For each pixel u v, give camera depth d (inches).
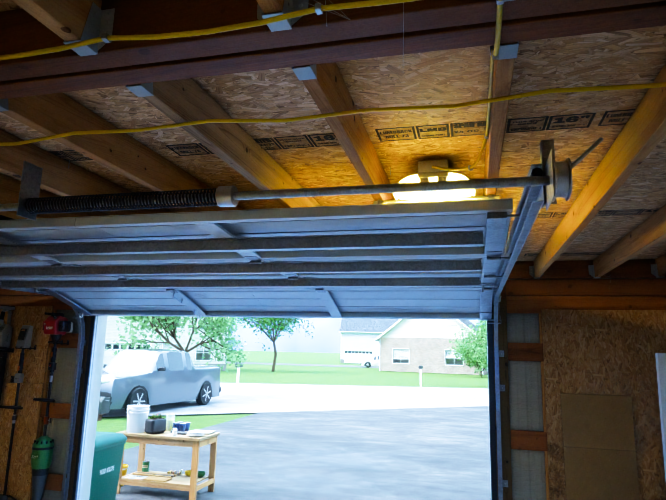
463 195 89.77
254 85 60.71
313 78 47.49
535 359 163.69
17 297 215.37
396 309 169.05
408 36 41.10
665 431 120.06
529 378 164.72
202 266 117.92
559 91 47.86
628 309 159.85
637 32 48.97
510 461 160.29
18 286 158.85
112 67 46.85
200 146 79.45
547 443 158.36
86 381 200.15
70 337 205.88
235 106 66.11
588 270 162.92
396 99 63.16
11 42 47.15
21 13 47.49
